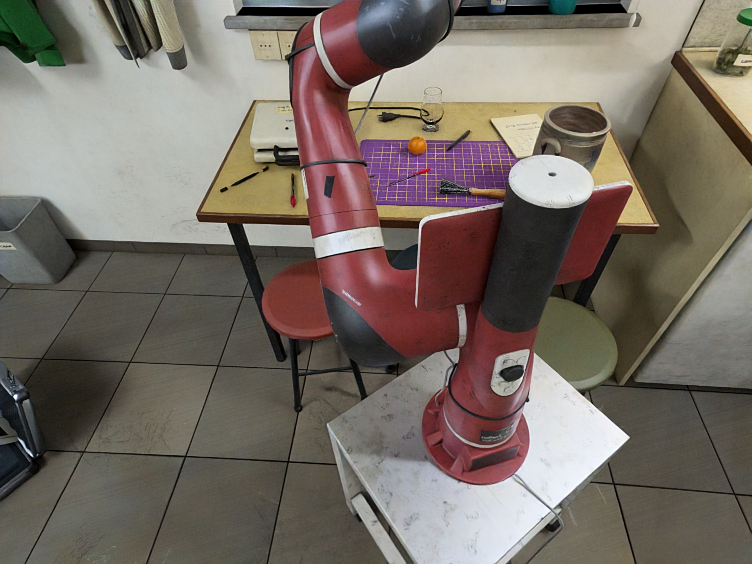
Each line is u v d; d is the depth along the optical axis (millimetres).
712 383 1563
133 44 1351
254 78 1490
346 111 703
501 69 1415
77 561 1325
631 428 1535
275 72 1470
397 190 1194
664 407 1581
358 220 656
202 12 1357
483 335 638
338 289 659
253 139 1225
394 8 566
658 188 1420
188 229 2019
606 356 1177
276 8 1388
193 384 1682
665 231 1371
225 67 1471
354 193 657
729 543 1315
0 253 1881
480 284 594
